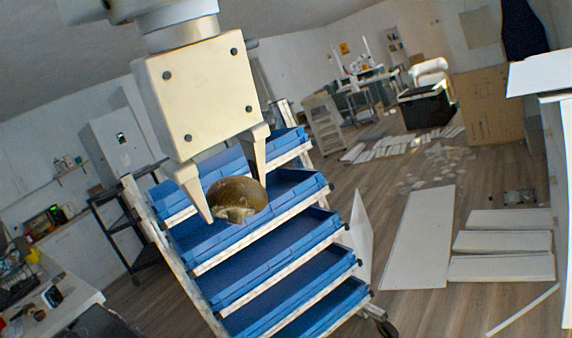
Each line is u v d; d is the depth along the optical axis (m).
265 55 6.906
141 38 3.206
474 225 1.890
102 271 3.376
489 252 1.639
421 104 4.162
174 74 0.208
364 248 1.976
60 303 0.957
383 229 2.391
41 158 3.187
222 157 1.406
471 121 2.974
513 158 2.485
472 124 2.978
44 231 3.030
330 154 4.956
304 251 1.203
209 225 1.340
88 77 3.529
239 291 1.082
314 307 1.441
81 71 3.163
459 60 3.081
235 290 1.074
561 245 1.006
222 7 3.470
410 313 1.523
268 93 6.996
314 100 4.556
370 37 8.400
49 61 2.372
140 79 0.213
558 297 1.146
